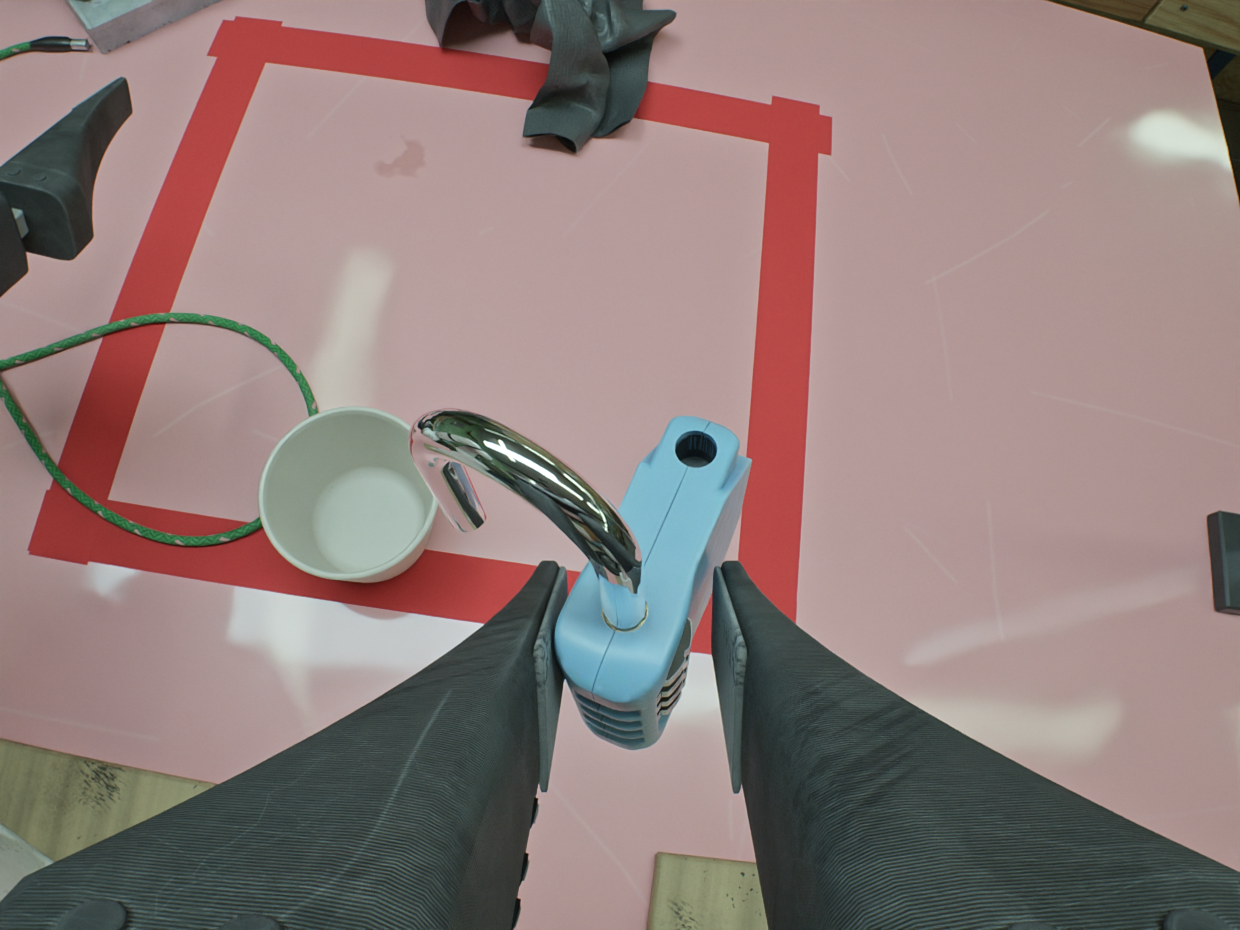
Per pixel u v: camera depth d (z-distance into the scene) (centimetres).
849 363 47.8
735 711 10.1
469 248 47.6
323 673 39.4
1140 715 43.0
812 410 46.6
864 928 5.1
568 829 38.4
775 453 45.5
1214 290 53.0
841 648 42.5
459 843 6.2
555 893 37.4
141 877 5.2
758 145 52.2
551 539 42.7
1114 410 48.9
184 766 37.3
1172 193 55.3
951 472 46.3
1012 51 57.9
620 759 39.6
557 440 44.5
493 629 10.1
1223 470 48.5
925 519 45.3
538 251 48.0
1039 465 47.1
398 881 5.5
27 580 39.1
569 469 8.1
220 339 44.3
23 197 26.5
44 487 40.7
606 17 49.4
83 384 42.6
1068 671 43.3
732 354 47.2
